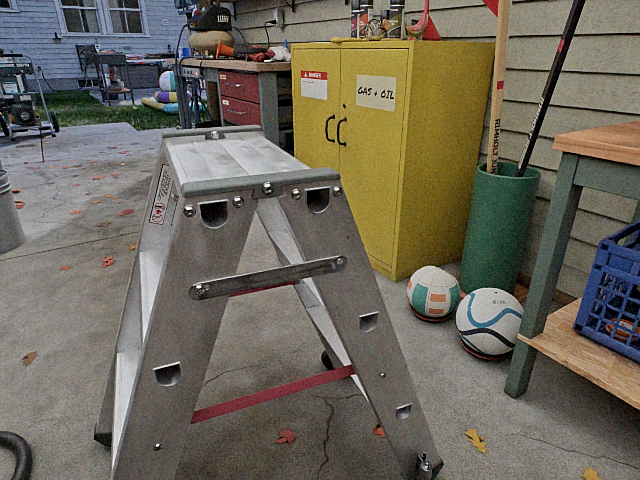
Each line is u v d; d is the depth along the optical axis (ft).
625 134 3.026
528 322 3.594
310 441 3.505
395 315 5.180
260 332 4.867
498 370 4.287
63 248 6.924
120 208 8.676
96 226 7.790
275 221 3.191
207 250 1.696
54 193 9.594
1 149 13.911
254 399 2.261
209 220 1.731
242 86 7.675
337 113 6.086
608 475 3.216
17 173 11.170
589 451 3.412
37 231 7.576
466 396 3.965
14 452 3.332
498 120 4.560
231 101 8.296
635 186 2.677
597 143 2.772
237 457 3.365
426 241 5.947
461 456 3.376
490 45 5.228
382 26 5.225
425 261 6.103
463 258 5.496
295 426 3.646
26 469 3.170
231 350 4.575
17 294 5.615
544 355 4.496
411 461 2.934
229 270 1.772
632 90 4.194
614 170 2.758
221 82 8.513
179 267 1.678
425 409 3.822
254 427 3.635
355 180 6.099
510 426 3.645
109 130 17.151
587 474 3.218
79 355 4.493
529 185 4.700
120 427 2.480
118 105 25.051
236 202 1.651
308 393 3.998
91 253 6.747
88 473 3.234
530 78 5.053
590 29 4.364
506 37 4.169
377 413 2.566
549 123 4.975
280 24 9.462
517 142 5.391
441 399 3.931
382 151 5.440
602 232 4.757
